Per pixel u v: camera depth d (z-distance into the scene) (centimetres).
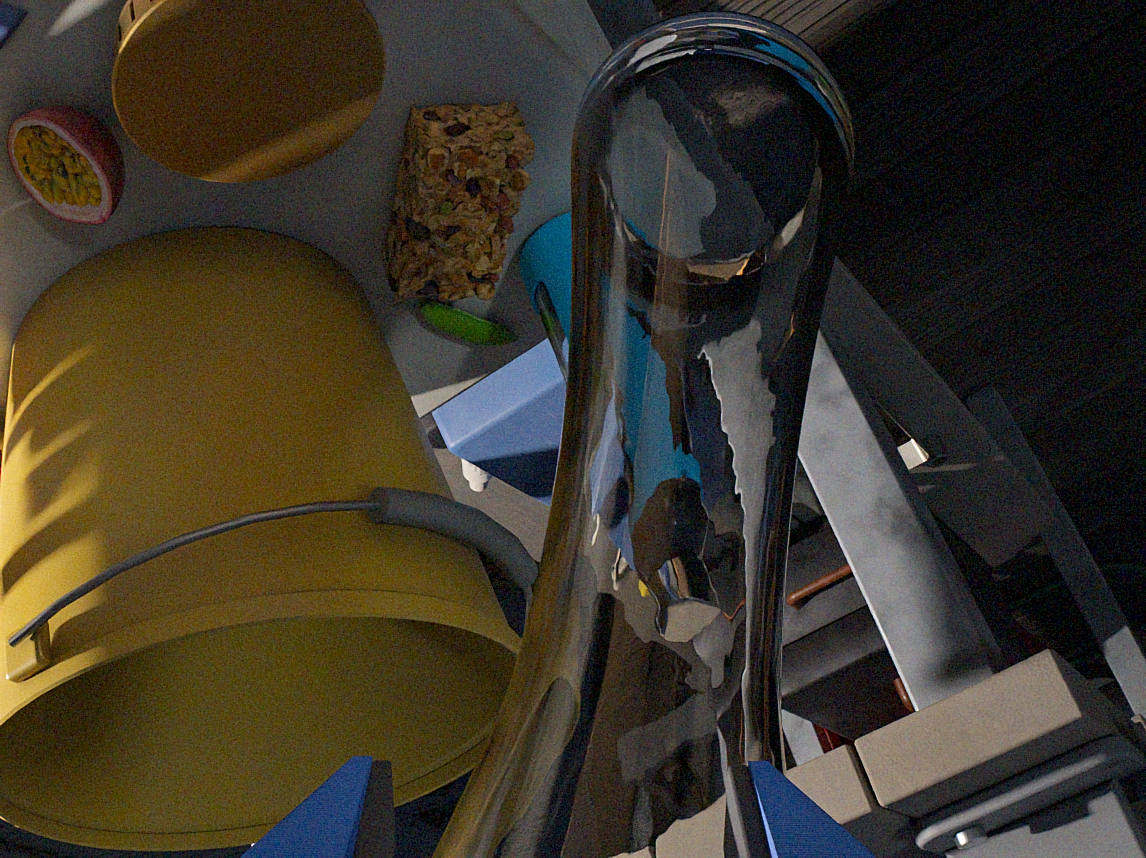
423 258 69.3
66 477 60.3
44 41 58.5
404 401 68.1
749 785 12.7
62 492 59.9
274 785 74.2
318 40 56.1
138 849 70.4
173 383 61.5
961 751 65.8
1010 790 68.2
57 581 56.8
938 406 154.1
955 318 187.7
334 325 67.4
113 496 58.0
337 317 68.2
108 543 56.4
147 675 76.1
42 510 60.3
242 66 56.4
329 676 76.7
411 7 60.9
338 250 73.1
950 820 69.7
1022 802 68.3
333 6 54.8
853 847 11.2
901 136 154.0
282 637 78.7
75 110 59.9
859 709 171.3
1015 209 169.5
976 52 144.9
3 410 78.6
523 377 110.7
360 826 12.5
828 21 137.5
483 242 69.1
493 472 117.4
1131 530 265.7
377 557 56.1
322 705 76.1
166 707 75.5
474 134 64.9
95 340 65.1
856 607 159.6
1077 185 167.9
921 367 146.4
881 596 74.3
